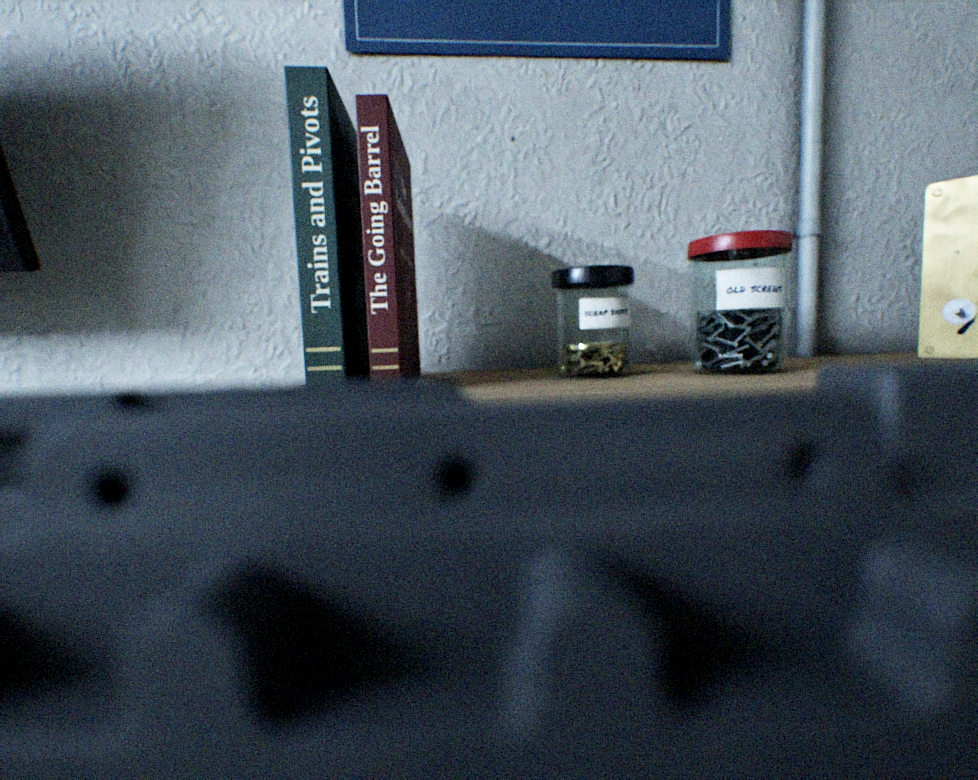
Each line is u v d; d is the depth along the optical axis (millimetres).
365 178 337
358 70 529
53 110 508
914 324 610
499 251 560
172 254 531
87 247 523
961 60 583
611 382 380
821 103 550
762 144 573
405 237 405
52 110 508
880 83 578
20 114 506
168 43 511
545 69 545
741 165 573
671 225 573
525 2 534
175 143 521
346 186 372
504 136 548
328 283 336
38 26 500
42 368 531
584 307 404
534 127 550
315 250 333
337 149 345
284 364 552
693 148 567
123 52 509
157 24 509
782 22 562
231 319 543
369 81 531
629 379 398
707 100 563
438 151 544
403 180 406
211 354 544
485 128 546
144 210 525
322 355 340
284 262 542
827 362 492
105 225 523
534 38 538
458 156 546
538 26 538
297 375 554
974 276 460
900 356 535
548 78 546
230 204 531
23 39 500
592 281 397
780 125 573
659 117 560
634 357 584
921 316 490
